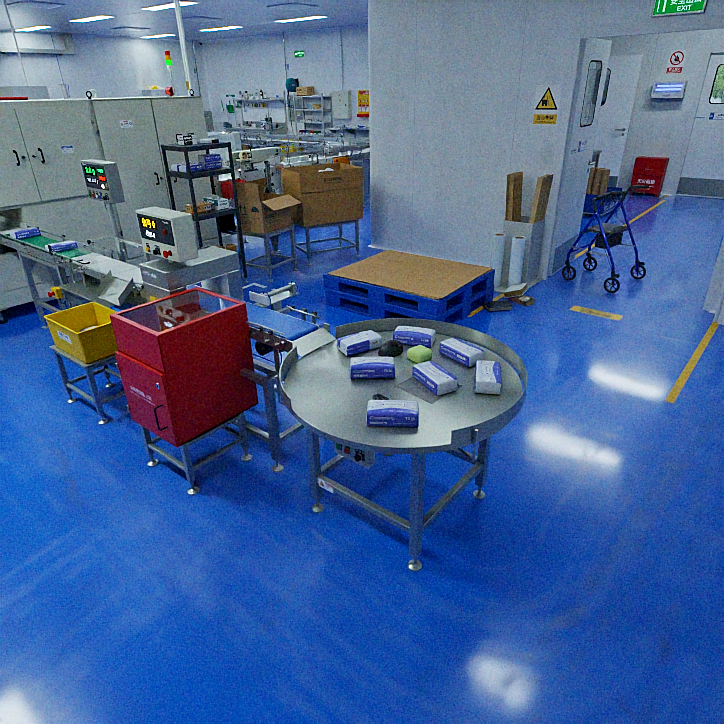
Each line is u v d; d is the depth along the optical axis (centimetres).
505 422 196.6
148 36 1336.1
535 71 484.9
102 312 341.7
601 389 353.2
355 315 476.0
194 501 265.2
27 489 276.2
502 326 447.7
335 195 590.4
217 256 301.0
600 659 189.1
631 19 427.4
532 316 465.5
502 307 478.0
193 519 254.1
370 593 215.1
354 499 234.0
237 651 194.3
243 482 277.2
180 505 262.9
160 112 529.2
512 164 528.4
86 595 217.4
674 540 236.8
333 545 237.9
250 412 336.9
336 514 255.0
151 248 289.2
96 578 224.8
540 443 301.8
